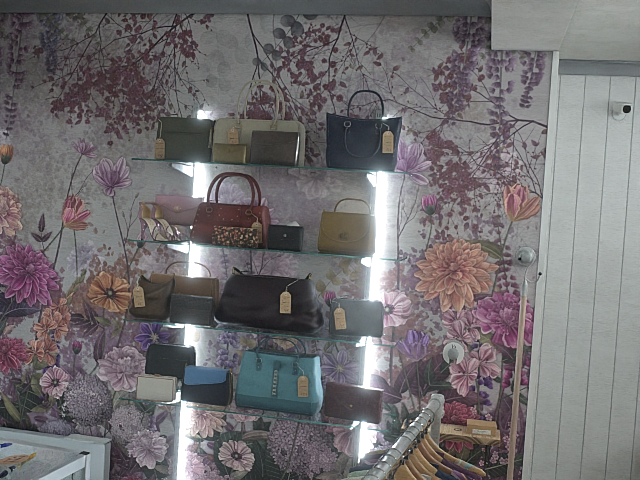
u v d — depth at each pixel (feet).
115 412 12.448
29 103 12.657
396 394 11.501
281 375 11.070
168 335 12.231
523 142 11.052
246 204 11.923
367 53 11.490
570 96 14.976
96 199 12.442
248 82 11.249
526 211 11.062
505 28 9.837
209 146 11.426
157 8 12.114
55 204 12.595
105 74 12.367
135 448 12.388
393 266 11.473
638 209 14.759
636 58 14.309
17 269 12.762
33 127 12.650
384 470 6.481
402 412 11.488
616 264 14.862
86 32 12.422
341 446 11.689
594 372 14.985
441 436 10.835
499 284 11.161
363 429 11.561
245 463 12.010
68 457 9.411
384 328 11.519
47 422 12.705
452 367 11.323
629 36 12.718
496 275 11.167
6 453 9.647
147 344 12.309
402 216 11.431
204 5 11.939
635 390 14.834
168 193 12.184
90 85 12.425
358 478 7.733
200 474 12.168
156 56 12.181
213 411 12.101
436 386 11.377
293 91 11.734
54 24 12.537
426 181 11.348
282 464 11.887
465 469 8.221
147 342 12.308
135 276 12.328
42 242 12.657
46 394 12.698
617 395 14.904
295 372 11.060
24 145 12.691
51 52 12.557
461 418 11.310
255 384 11.175
